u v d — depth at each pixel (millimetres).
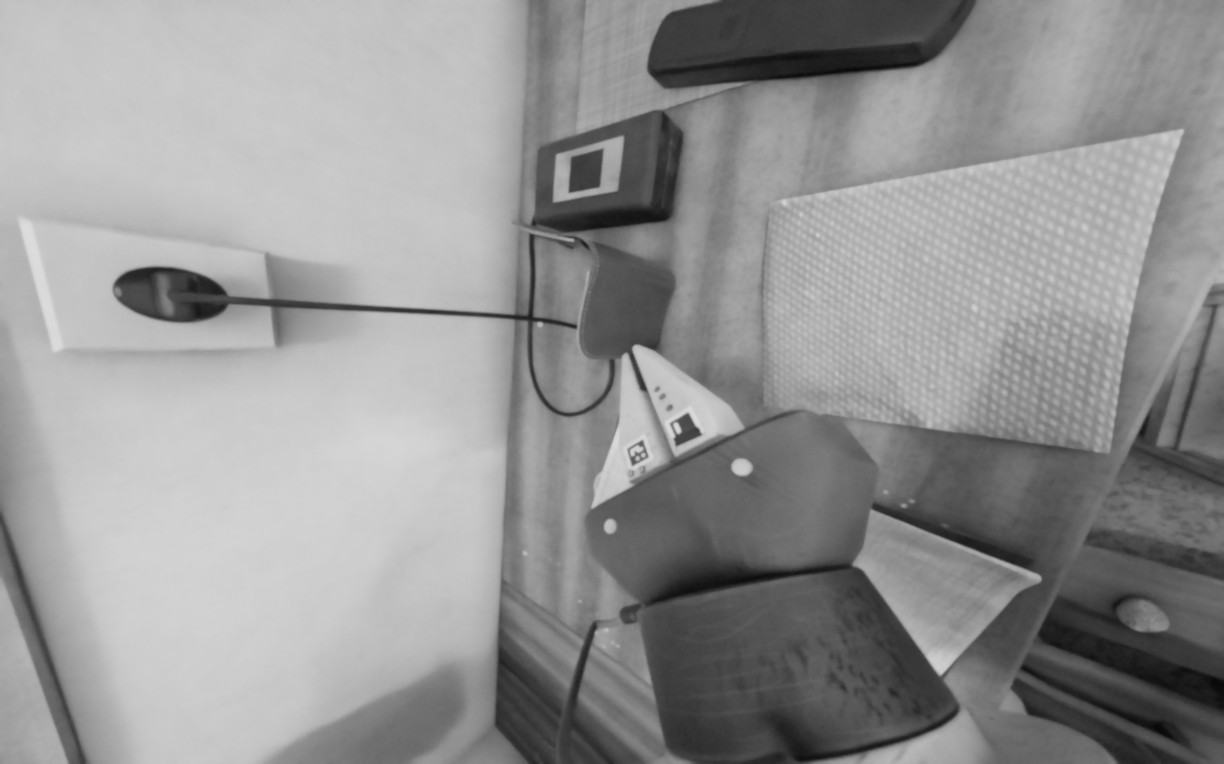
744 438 101
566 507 419
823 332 242
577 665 112
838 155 228
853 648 67
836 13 201
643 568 107
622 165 273
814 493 83
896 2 188
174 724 269
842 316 235
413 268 329
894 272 217
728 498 96
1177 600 554
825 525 82
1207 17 151
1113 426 179
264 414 269
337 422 309
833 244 232
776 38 218
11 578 191
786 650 67
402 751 451
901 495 233
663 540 106
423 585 418
